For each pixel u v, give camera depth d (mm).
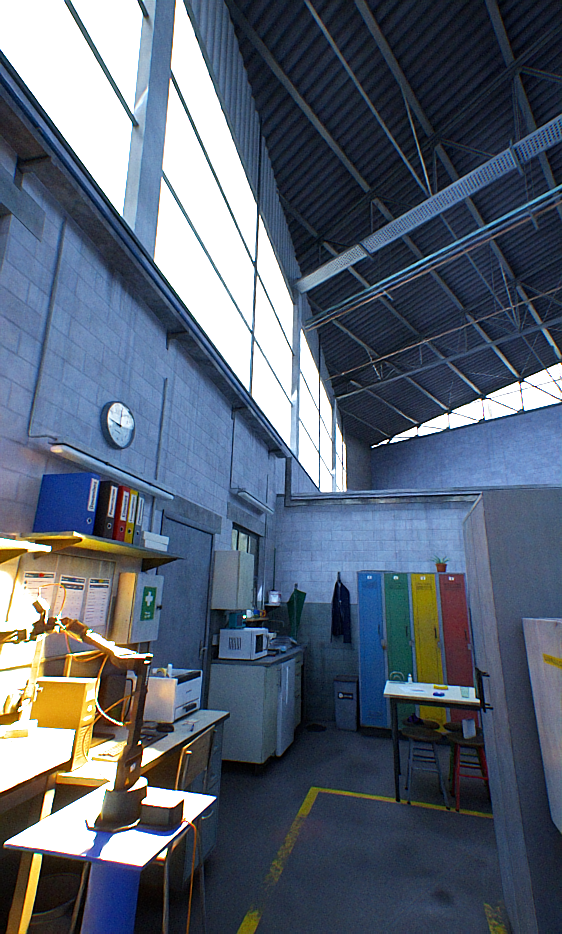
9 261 2325
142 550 2795
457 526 6160
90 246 2933
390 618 5560
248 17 6414
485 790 3924
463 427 16213
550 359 14677
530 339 13616
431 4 6562
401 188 8805
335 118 7579
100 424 2915
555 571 1960
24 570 2287
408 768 3858
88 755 2023
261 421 5698
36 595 2351
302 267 10142
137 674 1535
